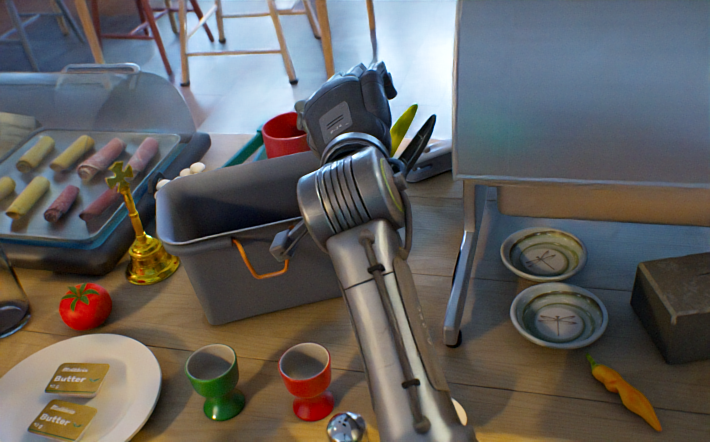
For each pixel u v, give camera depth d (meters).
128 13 4.318
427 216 0.952
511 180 0.583
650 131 0.536
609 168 0.557
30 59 3.636
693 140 0.530
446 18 3.636
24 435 0.722
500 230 0.909
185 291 0.886
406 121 0.889
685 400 0.669
